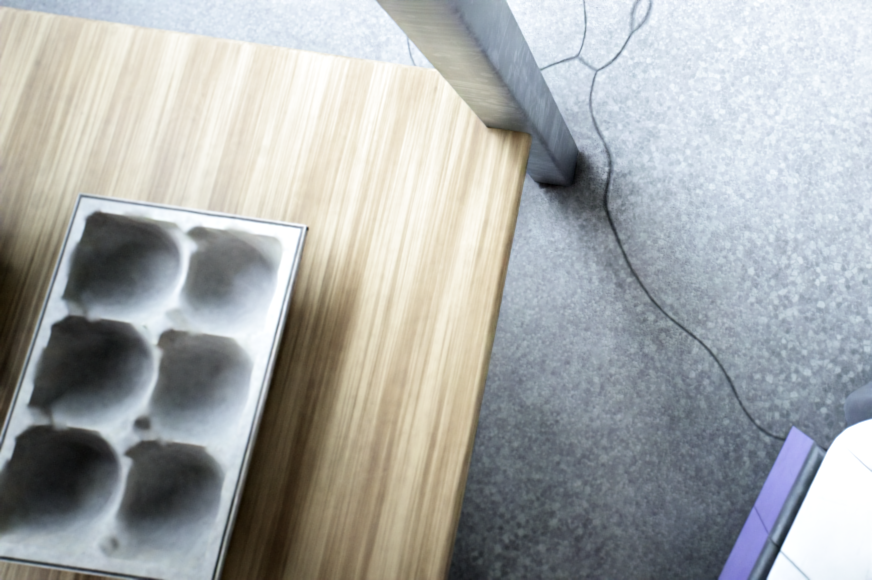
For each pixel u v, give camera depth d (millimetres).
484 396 739
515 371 743
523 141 569
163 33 584
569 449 729
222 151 566
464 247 552
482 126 571
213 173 563
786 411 737
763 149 789
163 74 578
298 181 562
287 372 535
